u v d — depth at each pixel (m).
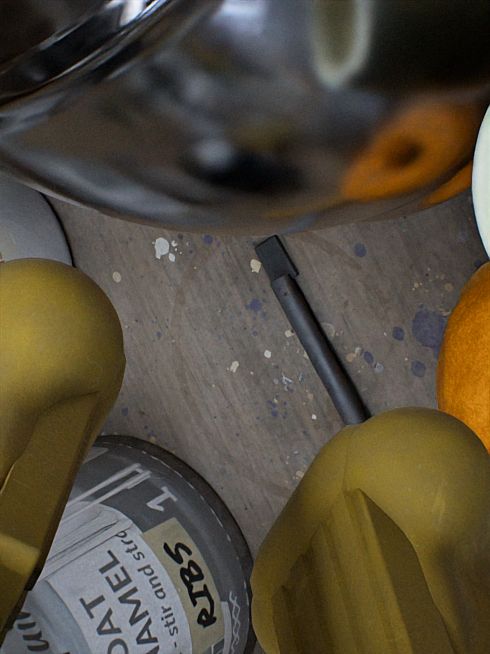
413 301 0.537
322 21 0.344
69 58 0.328
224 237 0.576
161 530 0.590
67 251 0.616
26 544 0.145
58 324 0.164
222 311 0.587
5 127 0.353
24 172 0.377
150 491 0.601
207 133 0.355
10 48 0.330
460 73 0.383
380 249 0.538
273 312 0.573
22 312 0.164
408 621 0.162
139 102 0.343
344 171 0.385
